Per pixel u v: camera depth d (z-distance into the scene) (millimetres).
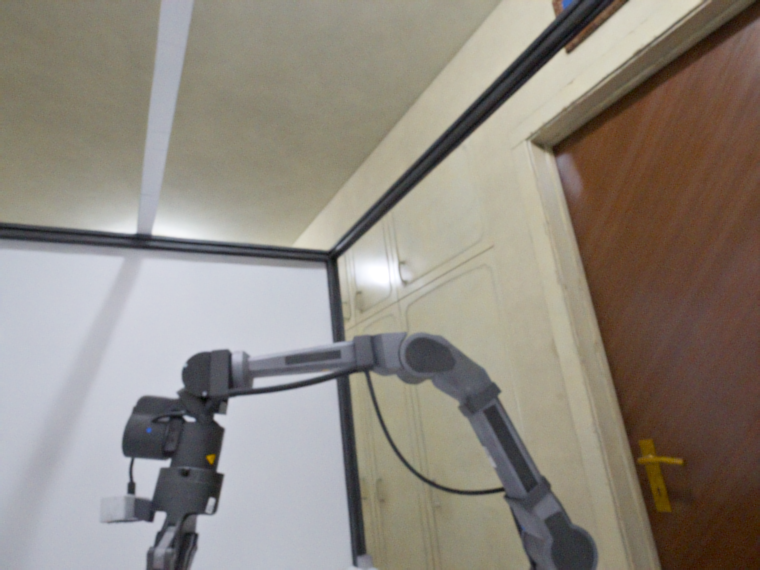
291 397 1263
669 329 1258
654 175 1312
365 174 2606
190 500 534
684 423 1215
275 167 2575
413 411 2132
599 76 1355
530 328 1546
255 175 2626
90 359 1078
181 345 1177
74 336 1077
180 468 547
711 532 1150
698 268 1203
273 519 1149
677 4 1174
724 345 1145
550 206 1529
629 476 1302
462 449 1831
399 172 2298
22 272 1070
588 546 559
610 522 1262
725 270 1150
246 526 1117
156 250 1221
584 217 1499
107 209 2781
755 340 1091
